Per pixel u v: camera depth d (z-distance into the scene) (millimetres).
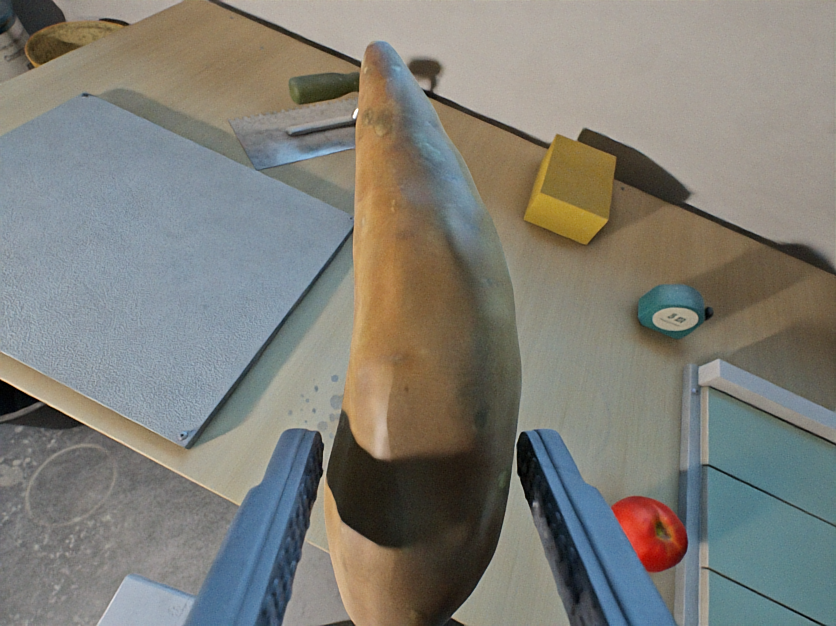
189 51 618
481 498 92
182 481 999
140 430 336
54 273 380
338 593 930
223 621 61
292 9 680
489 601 319
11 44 814
